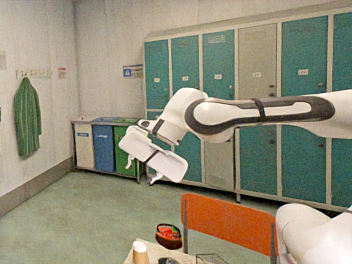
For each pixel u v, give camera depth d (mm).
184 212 1480
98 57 4158
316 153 2449
